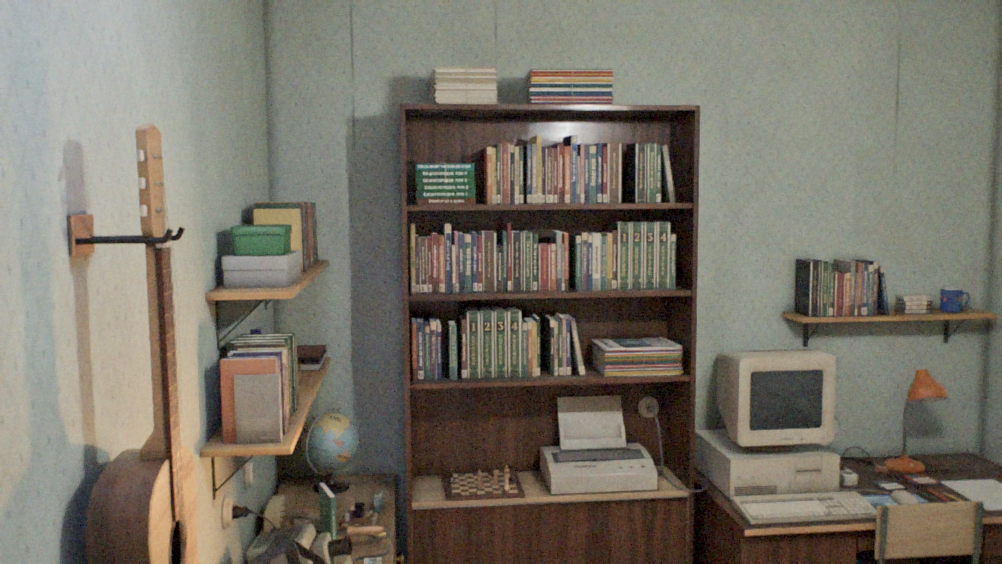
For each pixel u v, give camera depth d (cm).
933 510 287.5
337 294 329.9
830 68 342.1
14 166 110.7
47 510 119.0
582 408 339.2
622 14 331.1
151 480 128.5
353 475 332.6
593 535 319.7
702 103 337.9
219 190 234.2
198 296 208.2
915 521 287.2
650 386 344.4
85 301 134.5
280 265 226.1
